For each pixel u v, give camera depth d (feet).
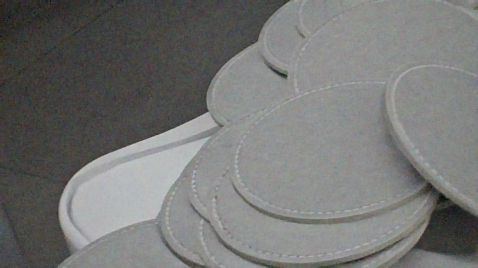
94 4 6.479
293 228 1.657
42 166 5.157
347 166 1.724
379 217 1.636
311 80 1.966
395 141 1.746
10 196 5.013
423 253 1.716
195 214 1.772
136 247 1.775
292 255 1.613
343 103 1.852
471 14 1.991
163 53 5.783
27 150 5.307
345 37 2.020
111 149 5.135
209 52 5.673
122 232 1.814
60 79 5.818
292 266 1.606
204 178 1.812
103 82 5.681
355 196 1.666
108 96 5.549
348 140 1.773
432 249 1.747
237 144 1.826
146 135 5.162
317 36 2.038
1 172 5.200
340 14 2.064
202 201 1.768
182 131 2.172
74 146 5.235
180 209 1.790
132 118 5.318
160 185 1.970
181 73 5.564
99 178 2.017
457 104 1.765
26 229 4.771
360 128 1.790
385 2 2.059
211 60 5.600
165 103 5.360
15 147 5.357
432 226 1.810
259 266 1.633
